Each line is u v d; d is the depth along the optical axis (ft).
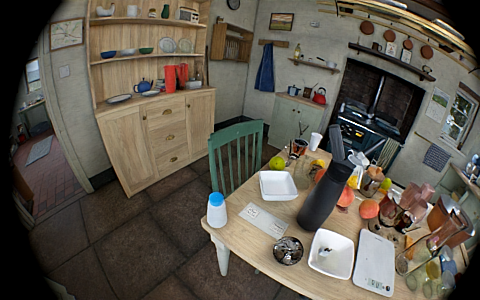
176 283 2.356
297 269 1.065
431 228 1.250
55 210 2.311
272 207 1.652
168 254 2.886
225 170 5.922
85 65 2.201
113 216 3.203
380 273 0.891
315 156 2.749
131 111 3.091
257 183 1.954
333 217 1.589
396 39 3.502
